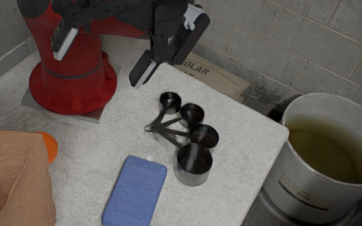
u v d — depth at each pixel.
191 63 2.063
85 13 0.349
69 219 0.797
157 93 1.039
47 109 0.932
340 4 1.680
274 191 1.823
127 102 1.006
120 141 0.930
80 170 0.868
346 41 1.769
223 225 0.836
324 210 1.723
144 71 0.412
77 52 0.845
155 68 0.418
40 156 0.508
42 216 0.567
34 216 0.539
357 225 1.024
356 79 1.860
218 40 2.145
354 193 1.617
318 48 1.863
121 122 0.964
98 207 0.822
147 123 0.973
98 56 0.907
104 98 0.966
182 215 0.837
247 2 1.908
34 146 0.483
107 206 0.790
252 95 2.265
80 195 0.832
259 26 1.957
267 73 2.111
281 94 2.150
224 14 2.021
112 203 0.794
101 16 0.350
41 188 0.541
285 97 2.149
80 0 0.361
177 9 0.374
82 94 0.938
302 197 1.704
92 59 0.888
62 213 0.803
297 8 1.792
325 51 1.853
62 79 0.896
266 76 2.127
